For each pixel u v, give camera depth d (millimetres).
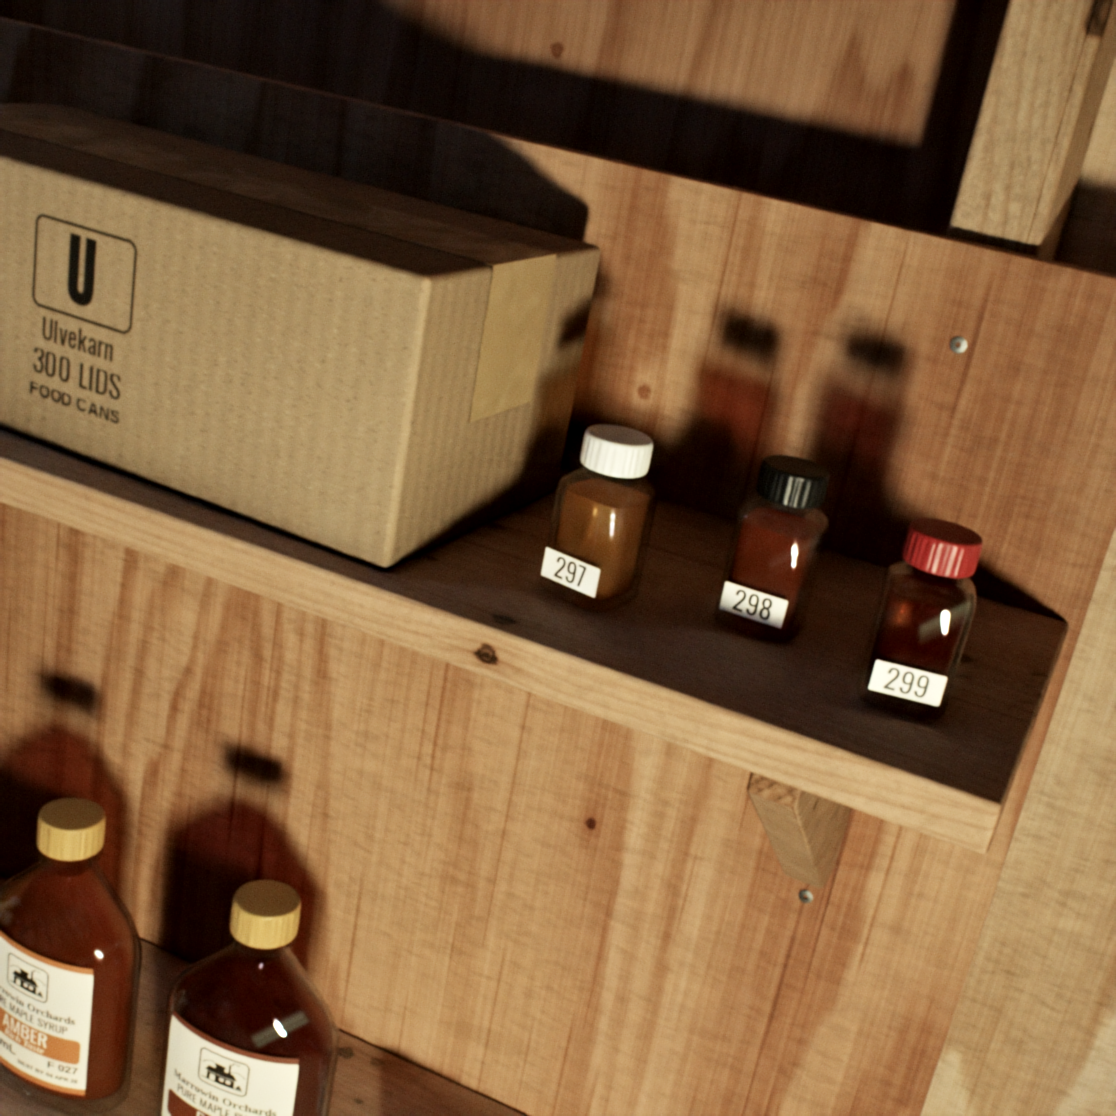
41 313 601
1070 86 597
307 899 854
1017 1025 812
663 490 698
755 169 742
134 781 882
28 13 885
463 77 789
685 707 509
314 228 564
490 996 821
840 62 712
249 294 554
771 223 644
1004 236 622
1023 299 612
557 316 620
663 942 766
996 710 542
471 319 555
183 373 577
